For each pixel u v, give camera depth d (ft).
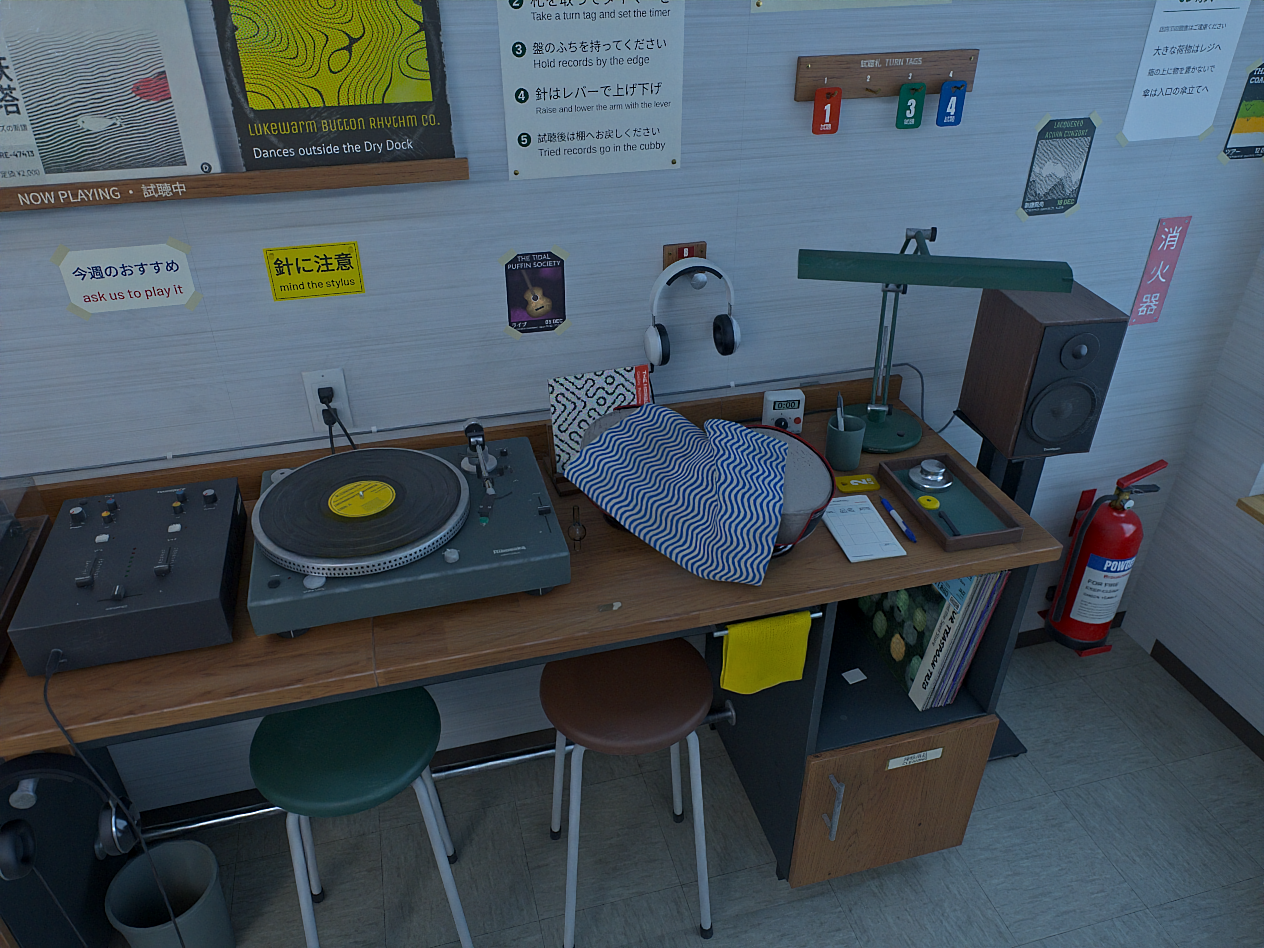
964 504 5.273
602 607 4.551
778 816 6.131
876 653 6.206
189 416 5.258
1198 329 6.948
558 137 4.986
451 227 5.093
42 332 4.820
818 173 5.495
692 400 6.093
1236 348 7.013
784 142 5.341
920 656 5.755
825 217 5.657
